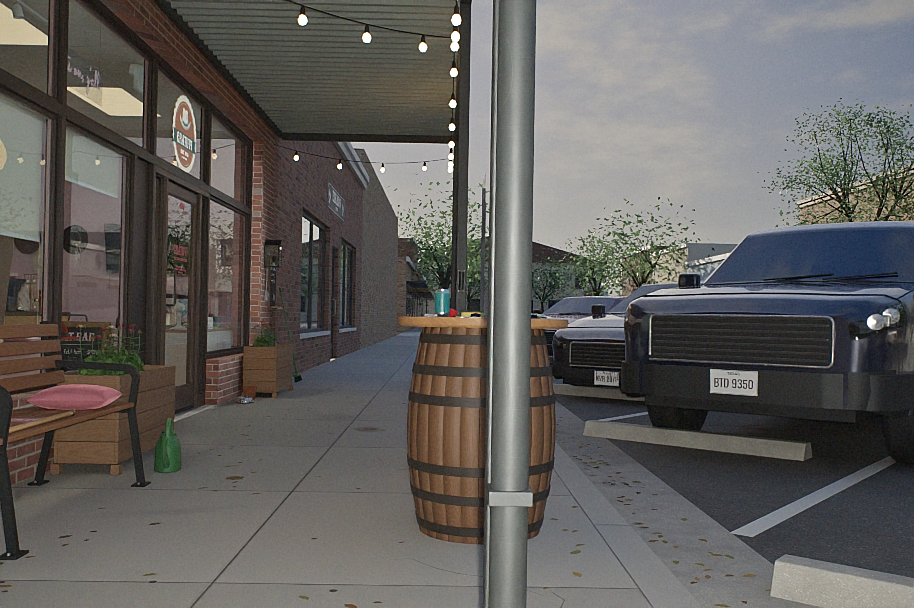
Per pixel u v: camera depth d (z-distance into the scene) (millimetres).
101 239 11054
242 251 10320
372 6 6715
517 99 1470
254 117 9879
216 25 7164
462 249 6245
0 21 6330
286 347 9882
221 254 11072
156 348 7196
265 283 10638
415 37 7349
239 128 9703
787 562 2893
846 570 2811
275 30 7313
